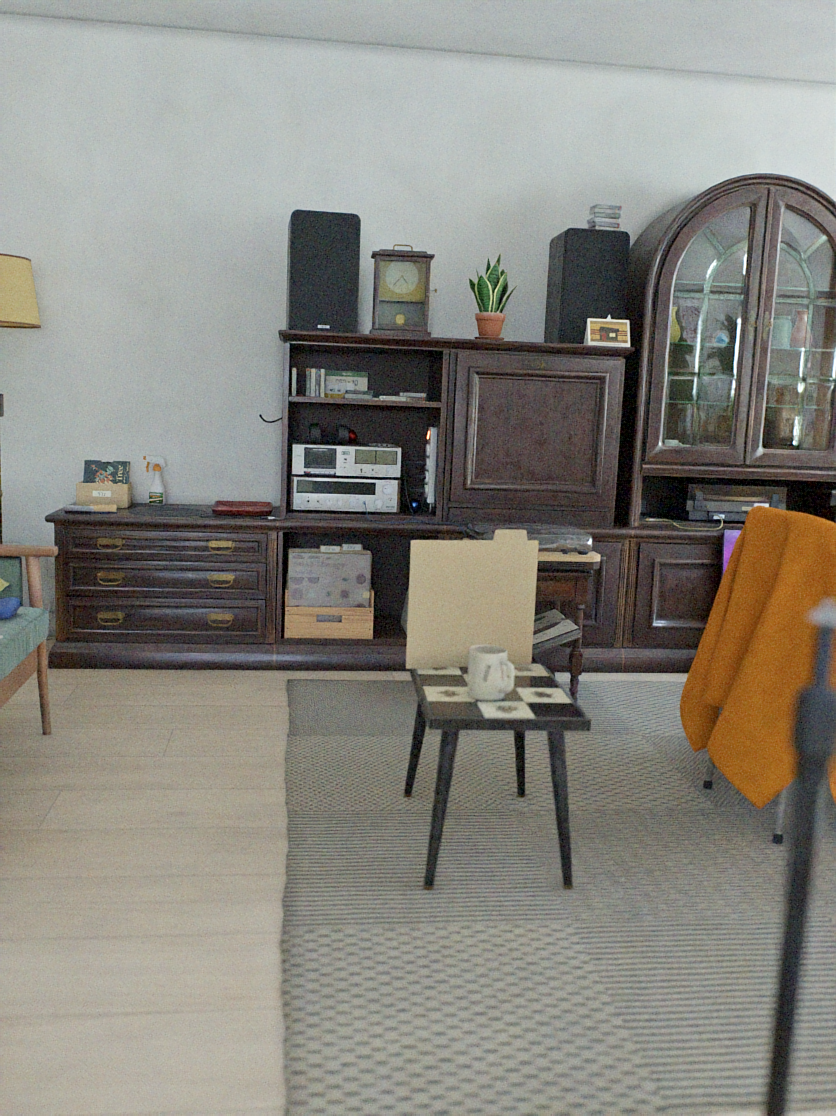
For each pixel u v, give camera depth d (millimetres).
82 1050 1570
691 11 3535
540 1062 1577
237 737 3045
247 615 3788
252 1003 1709
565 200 4184
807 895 774
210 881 2134
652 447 3959
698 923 2029
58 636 3728
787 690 2393
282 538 3773
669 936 1974
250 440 4183
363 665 3853
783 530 2463
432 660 2429
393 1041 1614
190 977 1778
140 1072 1524
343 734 3094
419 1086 1510
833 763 2328
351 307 3817
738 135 4227
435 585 2400
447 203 4128
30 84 3871
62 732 3026
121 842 2302
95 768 2747
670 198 4235
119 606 3732
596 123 4150
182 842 2314
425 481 3952
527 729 2066
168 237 4019
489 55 4056
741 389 3965
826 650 747
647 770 2889
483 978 1802
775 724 2401
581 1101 1491
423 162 4092
